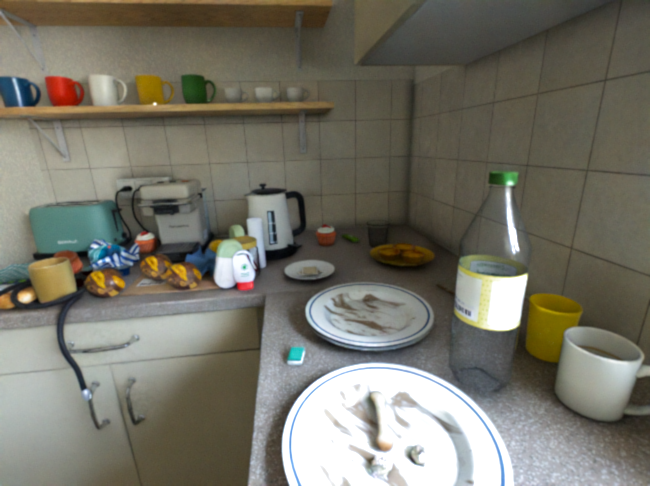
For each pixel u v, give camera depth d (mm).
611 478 353
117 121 1214
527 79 715
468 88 936
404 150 1379
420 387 465
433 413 435
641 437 400
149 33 1156
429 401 446
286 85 1251
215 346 886
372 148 1360
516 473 362
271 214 1041
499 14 566
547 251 691
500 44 748
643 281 508
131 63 1175
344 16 1217
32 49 1127
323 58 1248
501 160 816
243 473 1025
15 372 835
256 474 371
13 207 1262
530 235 736
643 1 483
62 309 761
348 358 565
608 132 547
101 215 1122
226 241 826
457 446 387
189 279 822
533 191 719
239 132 1278
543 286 708
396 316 667
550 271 687
